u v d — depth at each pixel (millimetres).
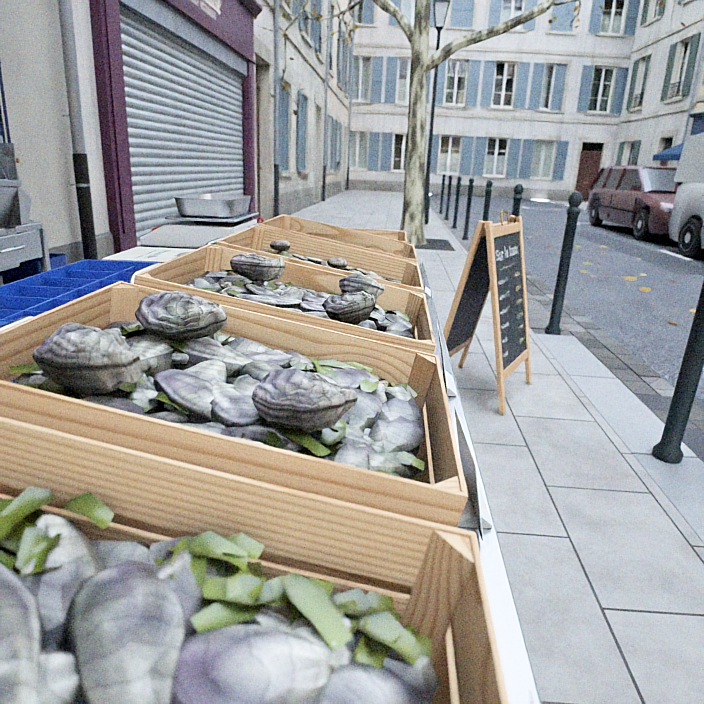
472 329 2992
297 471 347
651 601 1435
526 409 2609
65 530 277
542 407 2638
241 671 220
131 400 419
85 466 313
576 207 3563
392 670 252
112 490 317
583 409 2633
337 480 347
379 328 806
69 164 3776
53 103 3533
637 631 1336
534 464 2116
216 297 638
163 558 290
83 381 381
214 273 832
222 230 1400
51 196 3602
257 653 229
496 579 422
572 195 3546
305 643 239
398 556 314
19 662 200
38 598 238
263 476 351
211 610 254
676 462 2157
